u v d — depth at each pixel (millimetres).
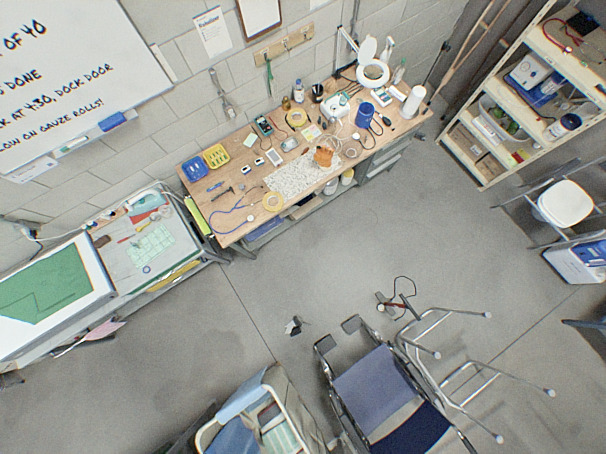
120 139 1389
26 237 1565
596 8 1617
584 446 2076
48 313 1552
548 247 2485
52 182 1367
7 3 789
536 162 2456
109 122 1223
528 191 2132
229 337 2320
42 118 1092
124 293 1588
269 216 1659
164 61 1193
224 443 1539
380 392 1761
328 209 2613
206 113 1576
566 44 1600
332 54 1780
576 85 1548
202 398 2200
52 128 1145
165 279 1800
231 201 1689
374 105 1860
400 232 2543
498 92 1992
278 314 2364
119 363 2278
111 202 1730
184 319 2364
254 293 2414
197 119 1574
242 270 2470
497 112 2209
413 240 2521
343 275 2445
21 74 940
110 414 2180
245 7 1176
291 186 1708
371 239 2529
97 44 994
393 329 2318
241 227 1643
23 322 1554
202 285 2439
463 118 2341
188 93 1396
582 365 2224
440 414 1461
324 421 2145
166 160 1704
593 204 2155
